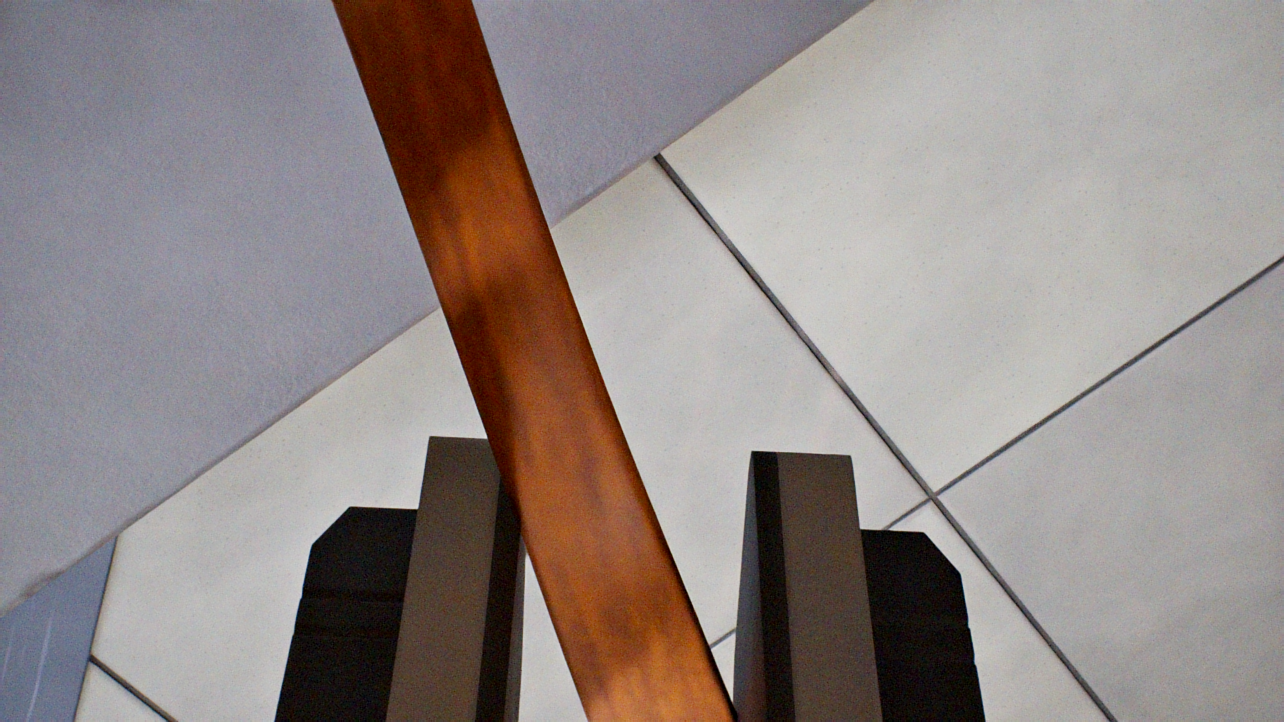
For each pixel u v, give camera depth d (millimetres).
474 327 168
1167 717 1334
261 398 361
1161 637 1294
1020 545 1223
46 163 328
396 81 161
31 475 357
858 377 1129
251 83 331
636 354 1083
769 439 1134
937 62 1039
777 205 1059
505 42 338
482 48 161
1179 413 1202
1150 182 1112
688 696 186
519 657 188
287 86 332
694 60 349
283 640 1120
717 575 1175
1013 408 1168
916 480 1180
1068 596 1255
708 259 1064
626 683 185
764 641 165
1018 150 1079
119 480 362
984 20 1034
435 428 1075
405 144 163
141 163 333
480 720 157
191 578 1084
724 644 1203
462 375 1062
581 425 173
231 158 336
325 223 347
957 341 1133
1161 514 1240
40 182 330
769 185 1051
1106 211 1114
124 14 319
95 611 1060
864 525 1184
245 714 1139
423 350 1048
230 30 325
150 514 1057
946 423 1161
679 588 181
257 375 358
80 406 352
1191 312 1166
